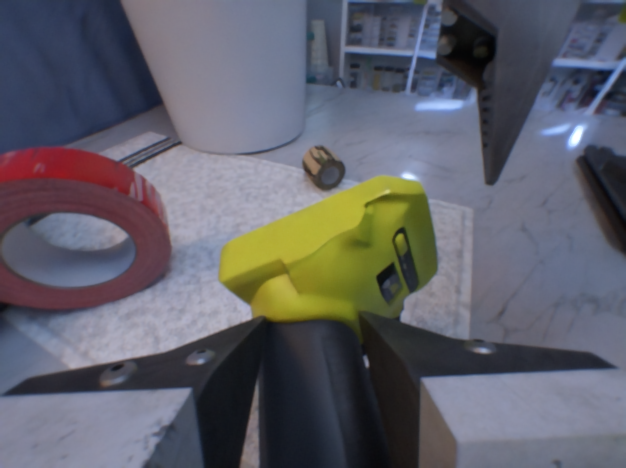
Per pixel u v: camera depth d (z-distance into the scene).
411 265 0.121
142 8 0.326
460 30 0.096
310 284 0.095
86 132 0.528
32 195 0.166
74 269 0.230
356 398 0.082
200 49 0.343
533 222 0.323
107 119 0.558
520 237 0.305
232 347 0.064
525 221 0.325
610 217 0.319
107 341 0.218
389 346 0.060
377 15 1.083
